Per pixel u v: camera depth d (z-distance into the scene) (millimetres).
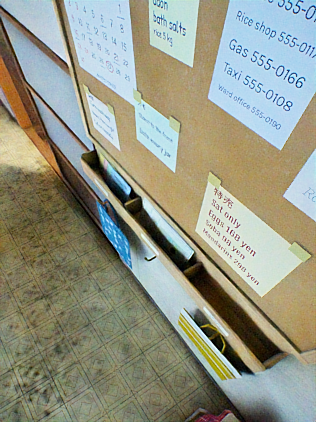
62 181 2354
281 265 458
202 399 1461
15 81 3270
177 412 1430
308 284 432
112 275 1864
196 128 457
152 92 508
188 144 501
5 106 2893
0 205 2214
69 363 1564
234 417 916
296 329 527
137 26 445
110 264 1910
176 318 1436
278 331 576
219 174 471
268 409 969
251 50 305
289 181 357
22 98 3067
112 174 945
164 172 639
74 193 2239
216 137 429
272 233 435
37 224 2106
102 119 780
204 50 360
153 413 1428
